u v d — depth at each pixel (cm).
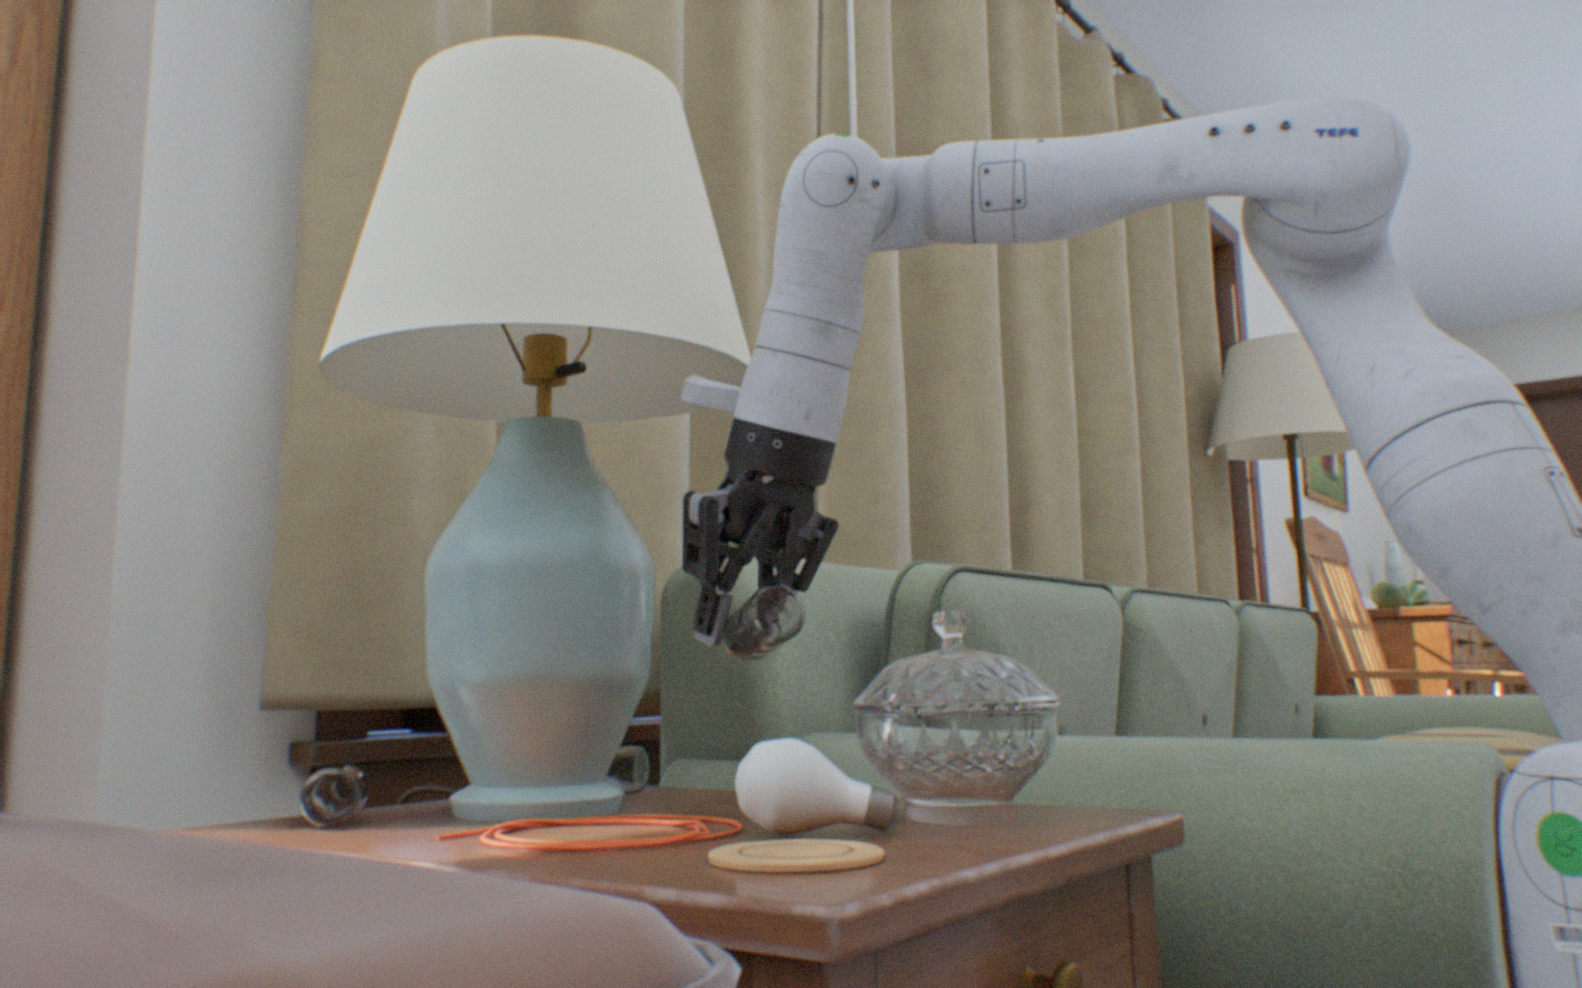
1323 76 381.0
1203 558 320.0
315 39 127.9
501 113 91.5
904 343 224.0
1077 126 286.0
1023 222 83.7
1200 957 95.8
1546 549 65.6
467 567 90.4
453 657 90.3
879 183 83.9
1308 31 353.9
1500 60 373.0
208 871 35.7
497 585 89.5
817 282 85.4
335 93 127.1
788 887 59.2
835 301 85.7
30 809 115.4
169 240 119.8
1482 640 437.5
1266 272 84.0
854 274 85.5
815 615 138.7
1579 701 66.1
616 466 146.1
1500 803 91.8
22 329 123.3
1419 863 88.0
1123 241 283.3
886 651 139.8
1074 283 279.9
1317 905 91.0
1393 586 404.4
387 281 88.5
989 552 216.8
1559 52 368.8
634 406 116.7
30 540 122.4
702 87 183.5
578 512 93.3
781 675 130.9
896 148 230.2
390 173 94.8
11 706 120.3
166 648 115.1
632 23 156.7
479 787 92.2
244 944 27.9
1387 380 72.5
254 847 39.7
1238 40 358.2
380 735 134.4
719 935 56.9
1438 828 88.8
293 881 34.5
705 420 173.8
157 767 113.2
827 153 83.9
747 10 184.8
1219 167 78.7
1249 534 399.9
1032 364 248.3
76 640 114.4
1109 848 77.2
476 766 91.7
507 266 86.2
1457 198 482.5
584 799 90.7
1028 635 149.2
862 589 151.2
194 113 123.4
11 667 121.3
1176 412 302.2
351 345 102.4
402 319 86.1
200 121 123.8
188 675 116.5
